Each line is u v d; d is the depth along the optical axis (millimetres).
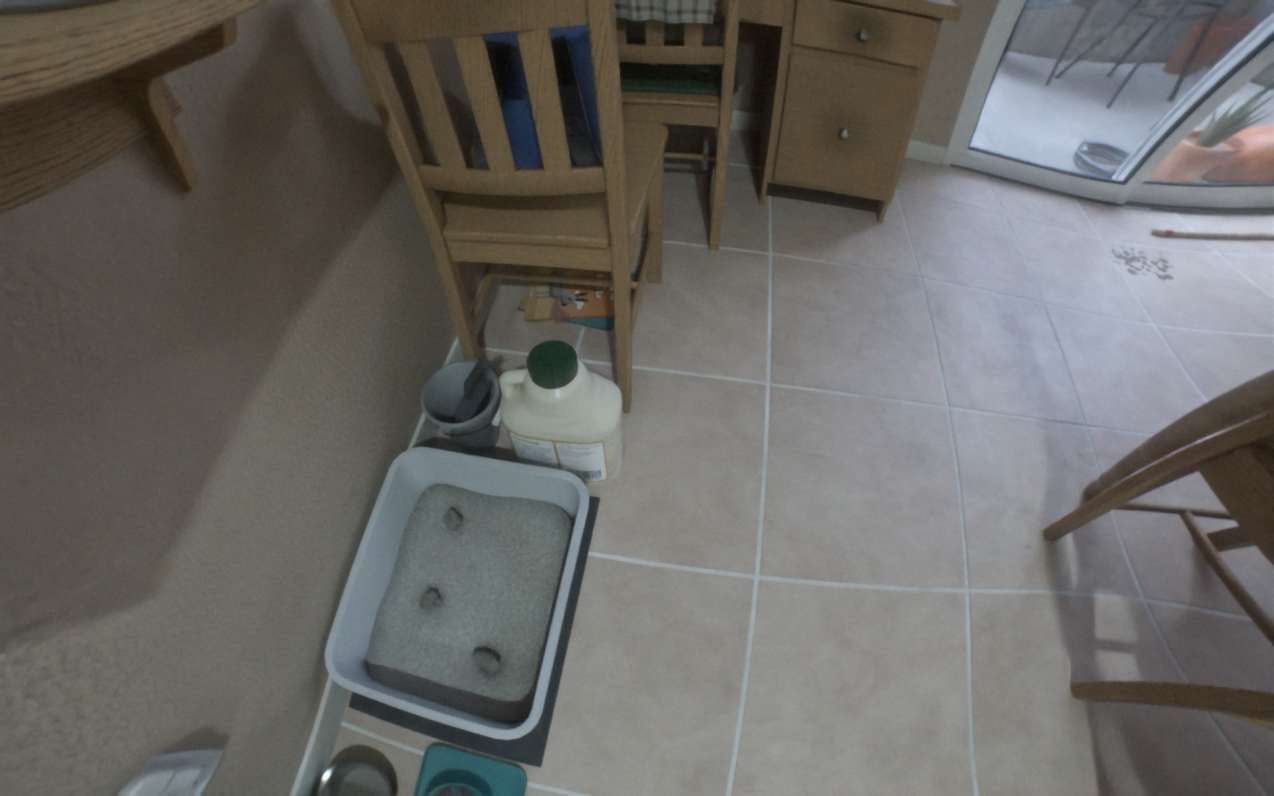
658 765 853
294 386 766
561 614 883
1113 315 1458
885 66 1265
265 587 707
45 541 400
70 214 390
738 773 835
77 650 432
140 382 476
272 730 699
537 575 1025
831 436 1244
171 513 527
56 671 420
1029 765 784
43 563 400
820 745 852
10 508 377
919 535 1087
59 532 408
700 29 1112
